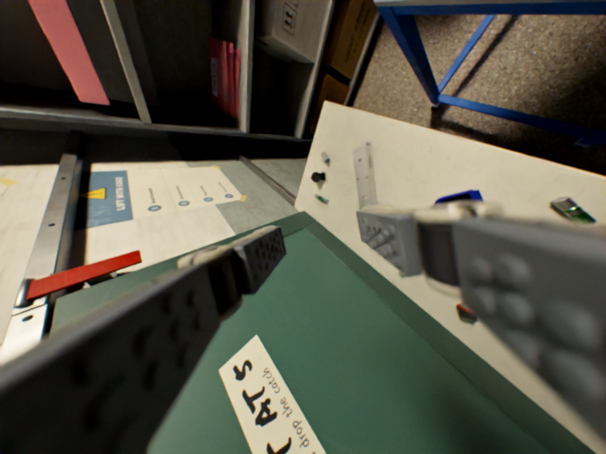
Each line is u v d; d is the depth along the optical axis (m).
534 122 0.568
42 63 0.512
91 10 0.376
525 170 0.209
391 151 0.316
